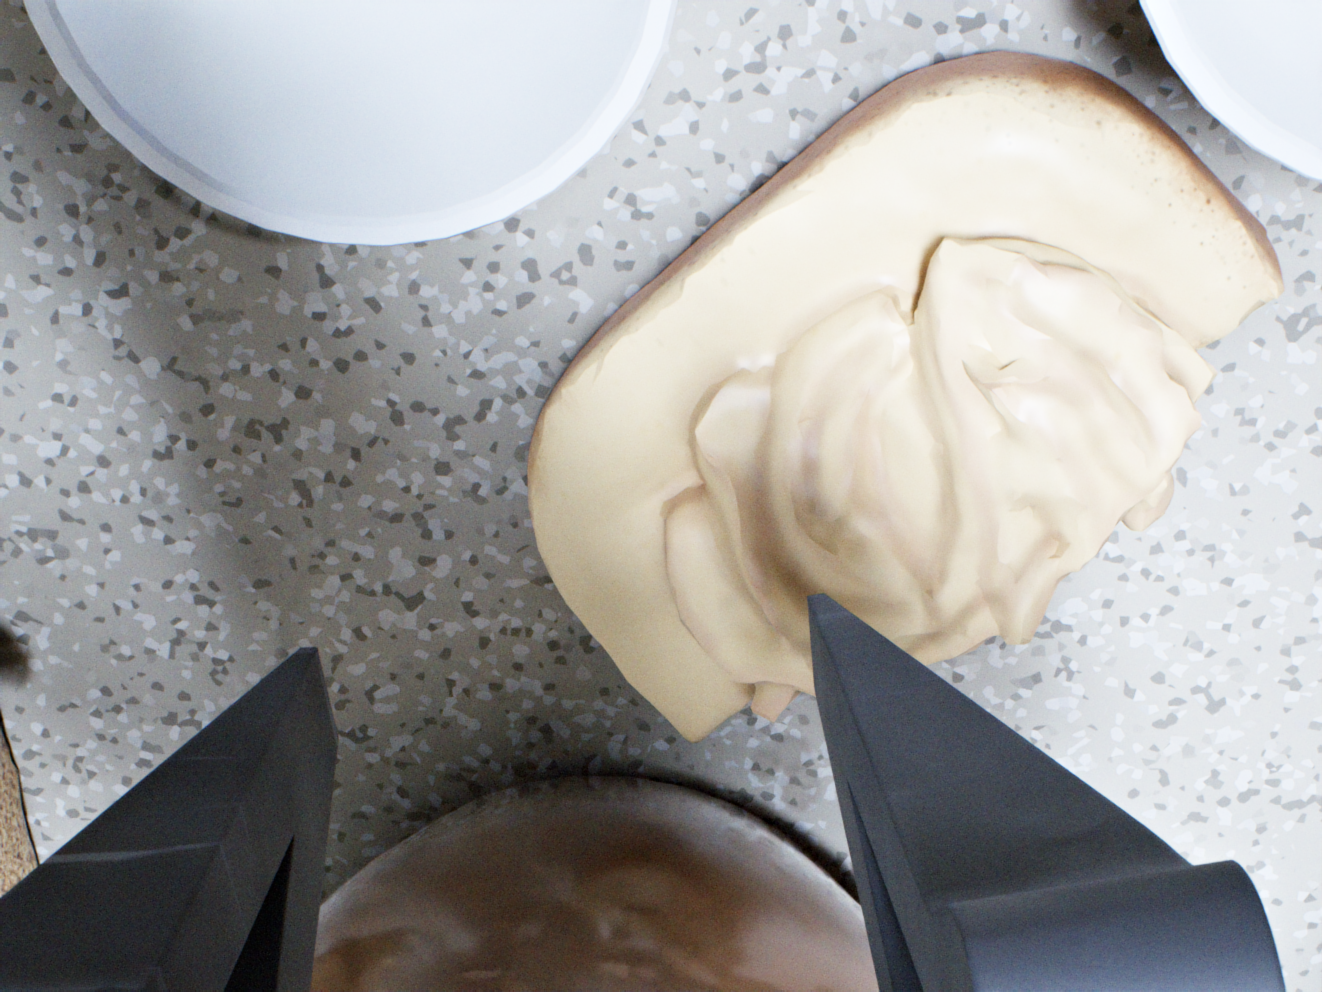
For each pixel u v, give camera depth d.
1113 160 0.386
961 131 0.385
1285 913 0.519
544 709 0.494
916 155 0.387
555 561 0.438
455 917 0.448
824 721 0.236
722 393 0.408
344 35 0.368
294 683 0.229
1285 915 0.519
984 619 0.411
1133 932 0.170
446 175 0.348
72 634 0.487
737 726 0.495
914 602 0.412
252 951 0.221
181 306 0.441
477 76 0.360
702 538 0.422
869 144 0.388
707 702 0.451
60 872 0.203
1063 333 0.384
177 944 0.194
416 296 0.438
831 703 0.227
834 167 0.391
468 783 0.506
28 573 0.478
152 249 0.434
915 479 0.407
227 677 0.492
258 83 0.355
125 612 0.483
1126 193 0.387
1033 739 0.494
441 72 0.363
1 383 0.452
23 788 0.511
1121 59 0.406
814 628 0.231
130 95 0.338
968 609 0.411
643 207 0.426
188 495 0.466
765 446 0.410
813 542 0.411
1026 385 0.386
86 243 0.434
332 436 0.457
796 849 0.493
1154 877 0.175
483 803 0.492
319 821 0.234
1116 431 0.389
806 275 0.399
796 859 0.481
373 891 0.464
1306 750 0.493
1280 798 0.500
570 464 0.423
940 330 0.386
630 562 0.433
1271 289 0.400
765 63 0.409
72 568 0.477
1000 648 0.480
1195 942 0.170
